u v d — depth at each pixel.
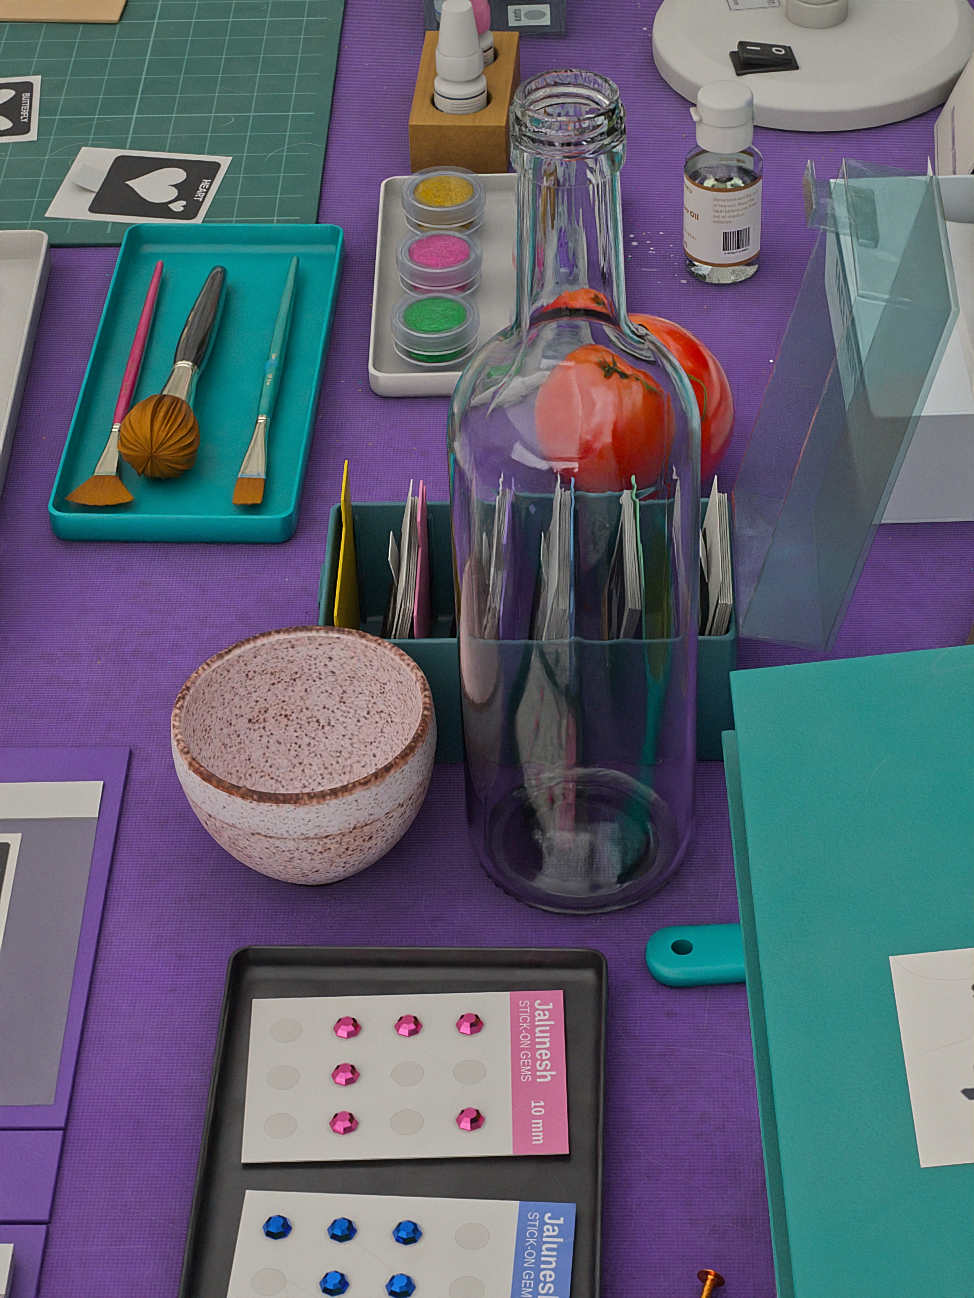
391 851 1.153
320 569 1.285
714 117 1.387
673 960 1.092
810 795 0.836
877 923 0.796
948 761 0.839
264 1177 1.031
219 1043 1.062
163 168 1.531
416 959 1.097
